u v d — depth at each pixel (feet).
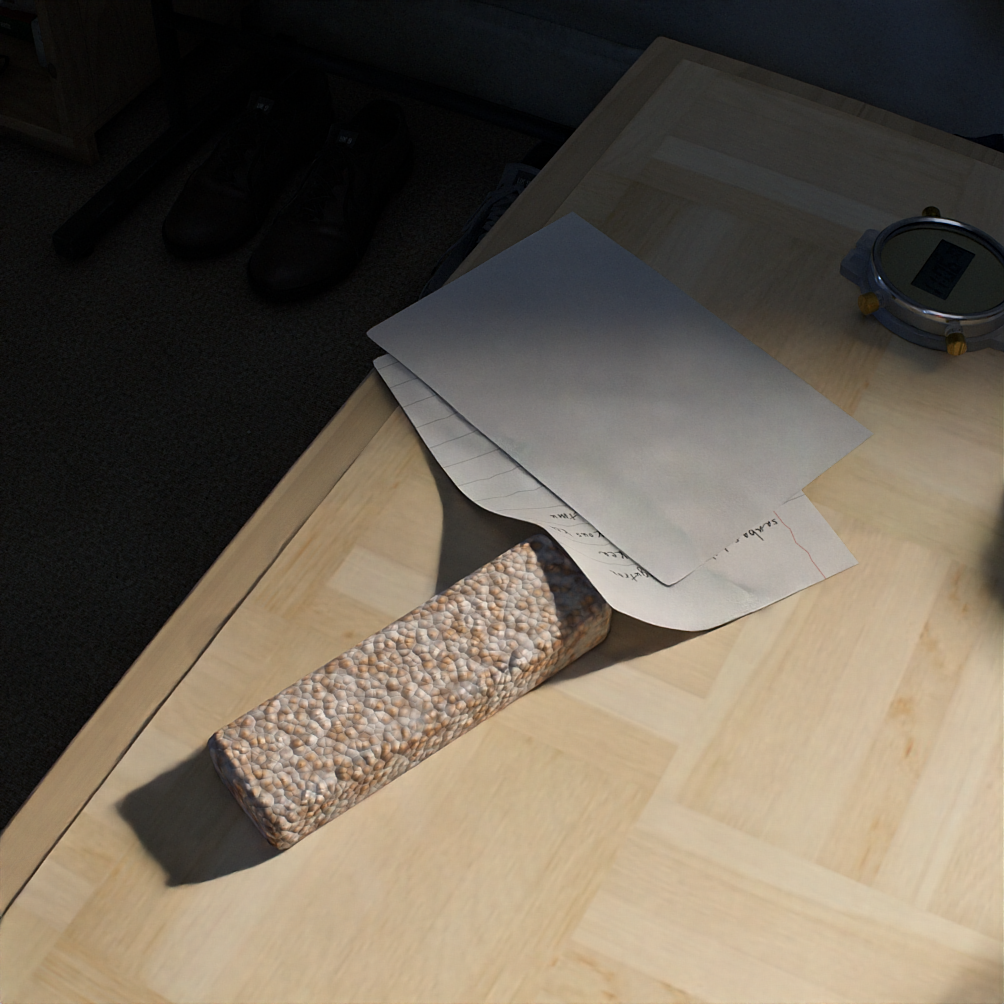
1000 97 4.833
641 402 1.227
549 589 1.049
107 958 0.916
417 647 1.018
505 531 1.146
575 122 5.848
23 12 5.925
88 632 4.319
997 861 0.962
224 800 0.996
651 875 0.962
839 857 0.968
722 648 1.078
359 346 5.077
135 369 5.010
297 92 5.773
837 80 5.141
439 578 1.117
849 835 0.979
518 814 0.992
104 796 0.995
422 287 5.265
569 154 1.450
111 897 0.945
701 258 1.347
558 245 1.353
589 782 1.008
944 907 0.942
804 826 0.984
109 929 0.930
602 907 0.947
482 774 1.012
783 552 1.131
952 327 1.252
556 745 1.026
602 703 1.048
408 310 1.301
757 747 1.025
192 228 5.265
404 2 5.838
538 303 1.301
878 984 0.907
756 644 1.080
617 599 1.039
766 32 5.149
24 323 5.161
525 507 1.142
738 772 1.012
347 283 5.279
